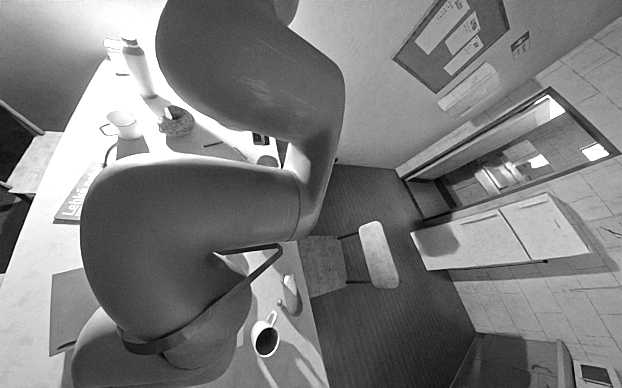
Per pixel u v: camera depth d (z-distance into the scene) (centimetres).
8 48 54.2
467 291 219.0
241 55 8.2
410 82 131.4
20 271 32.3
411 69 118.8
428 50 107.5
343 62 103.4
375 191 245.6
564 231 115.9
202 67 8.0
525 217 135.8
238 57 8.2
